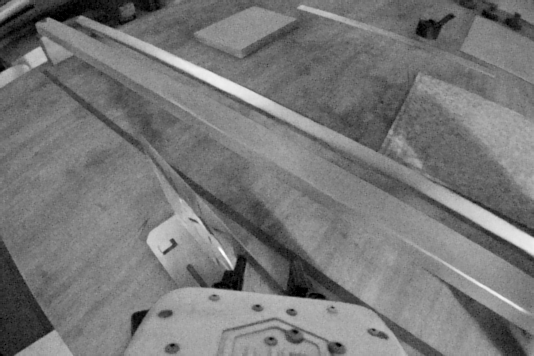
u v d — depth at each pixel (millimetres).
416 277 321
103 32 528
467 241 242
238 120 341
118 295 301
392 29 764
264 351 84
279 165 297
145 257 331
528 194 396
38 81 577
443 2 974
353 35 724
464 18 879
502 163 437
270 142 318
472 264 228
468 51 701
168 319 95
